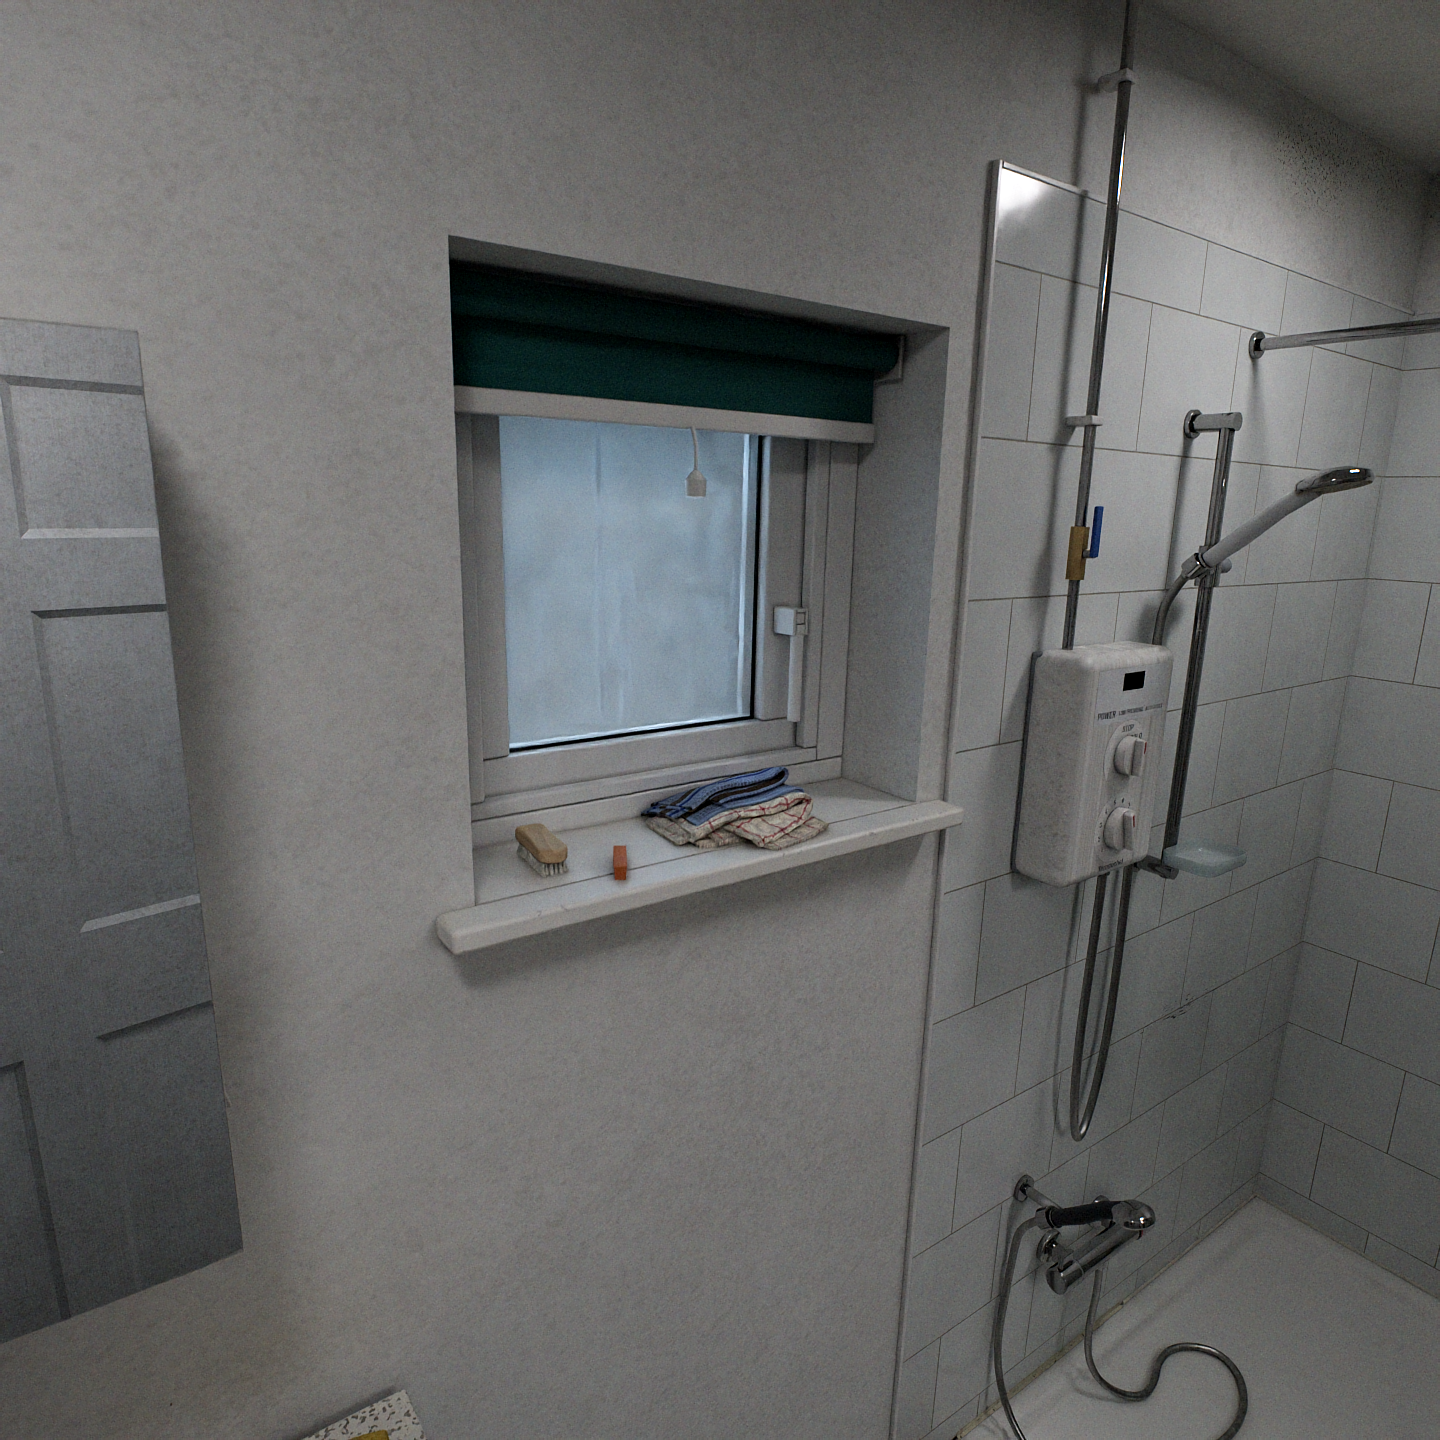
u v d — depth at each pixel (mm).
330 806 794
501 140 764
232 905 764
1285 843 1918
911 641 1203
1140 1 1172
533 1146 988
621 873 953
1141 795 1366
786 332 1045
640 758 1163
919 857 1258
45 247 611
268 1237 839
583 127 801
